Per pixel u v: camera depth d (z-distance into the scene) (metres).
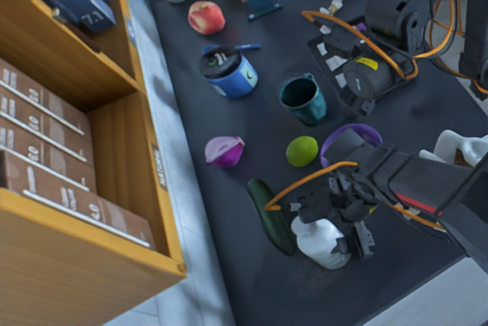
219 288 0.755
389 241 0.811
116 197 0.467
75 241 0.323
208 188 0.901
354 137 0.635
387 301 0.748
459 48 2.368
